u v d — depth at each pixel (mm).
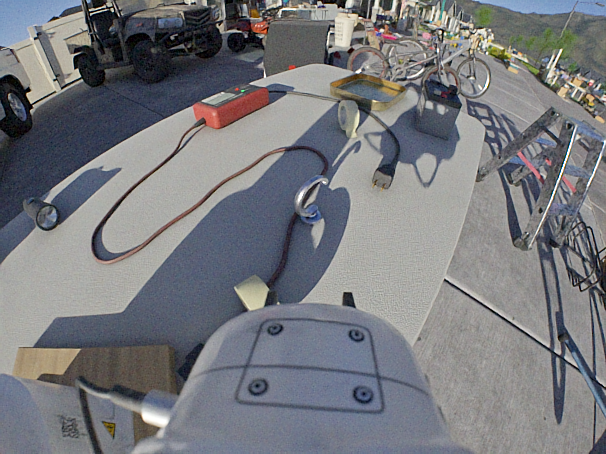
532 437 522
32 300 190
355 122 393
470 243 1171
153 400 52
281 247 259
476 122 520
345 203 303
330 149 381
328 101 512
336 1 8217
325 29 1941
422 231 277
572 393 589
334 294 226
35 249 237
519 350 773
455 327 880
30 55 2813
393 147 395
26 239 246
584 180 884
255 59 3437
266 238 266
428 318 915
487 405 648
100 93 2932
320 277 237
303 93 526
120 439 110
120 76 3523
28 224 265
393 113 491
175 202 299
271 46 2019
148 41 2376
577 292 923
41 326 173
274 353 52
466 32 7540
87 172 347
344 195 313
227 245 259
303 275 239
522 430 550
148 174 331
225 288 226
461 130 473
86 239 254
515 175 1486
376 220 287
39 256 230
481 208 1354
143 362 159
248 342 57
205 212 289
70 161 1651
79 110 2529
